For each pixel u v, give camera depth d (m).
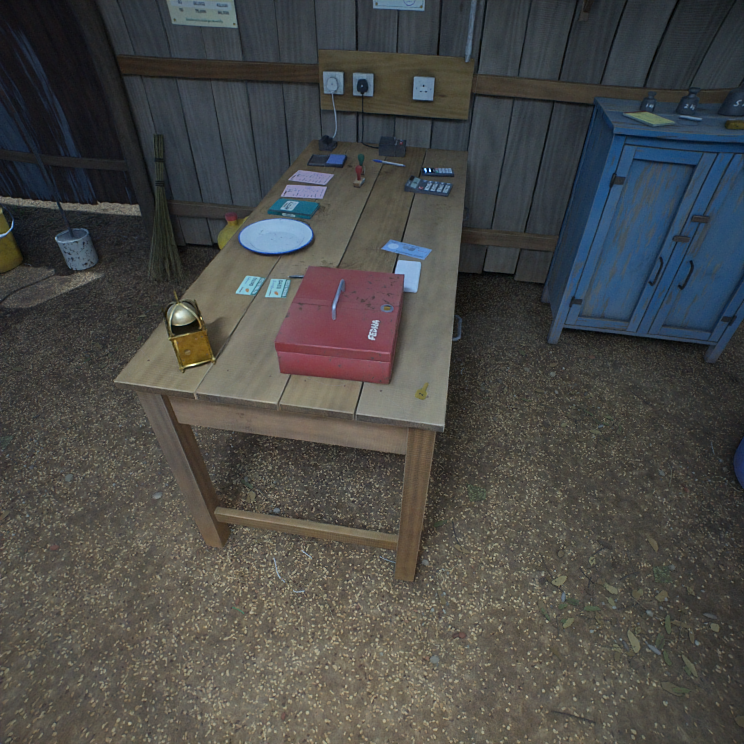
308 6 1.962
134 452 1.808
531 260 2.567
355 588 1.455
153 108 2.342
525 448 1.863
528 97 2.022
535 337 2.374
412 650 1.330
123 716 1.201
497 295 2.640
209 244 2.827
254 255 1.403
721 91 1.901
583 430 1.937
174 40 2.127
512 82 1.994
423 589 1.457
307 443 1.858
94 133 2.942
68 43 2.634
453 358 2.245
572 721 1.208
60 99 2.828
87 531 1.565
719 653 1.338
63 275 2.696
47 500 1.644
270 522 1.410
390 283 1.145
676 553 1.550
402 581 1.474
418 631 1.368
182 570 1.481
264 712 1.210
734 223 1.840
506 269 2.625
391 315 1.051
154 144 2.424
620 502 1.693
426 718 1.208
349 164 1.949
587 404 2.044
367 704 1.229
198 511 1.396
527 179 2.293
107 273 2.717
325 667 1.293
